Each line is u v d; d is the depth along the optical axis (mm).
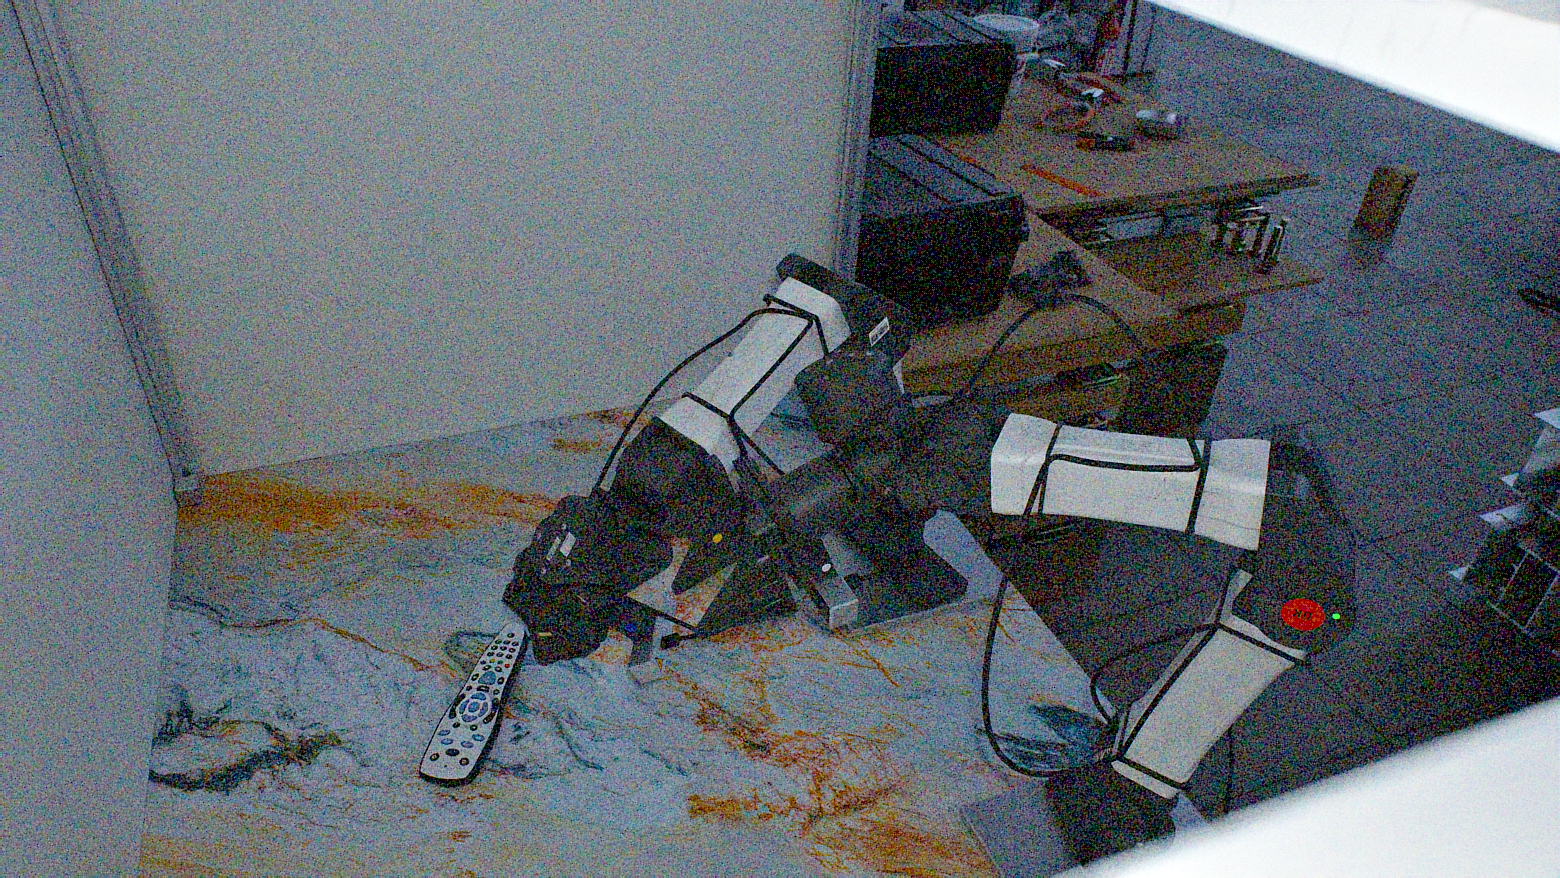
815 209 1504
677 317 1518
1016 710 1122
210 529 1303
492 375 1461
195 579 1230
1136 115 3020
